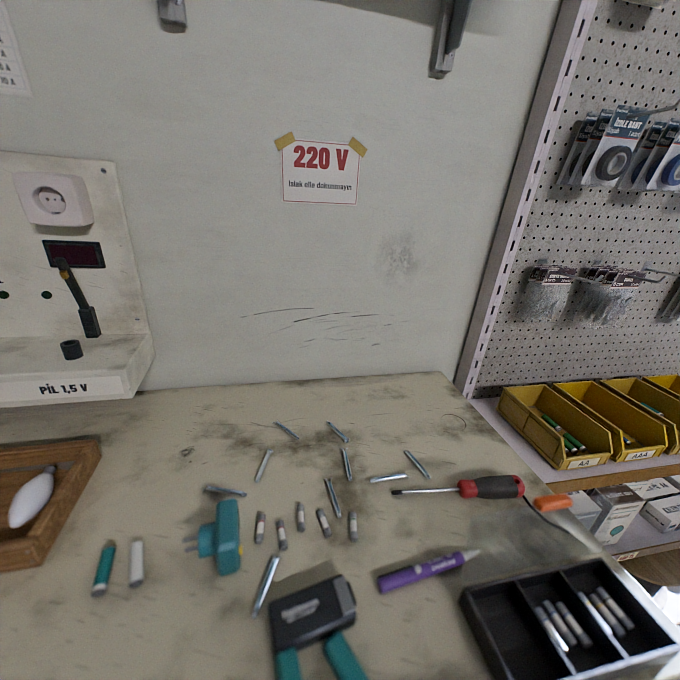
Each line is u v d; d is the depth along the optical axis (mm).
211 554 399
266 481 526
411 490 520
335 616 356
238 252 636
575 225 741
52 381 518
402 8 530
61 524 438
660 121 675
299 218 634
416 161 636
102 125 511
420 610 386
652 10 583
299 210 627
